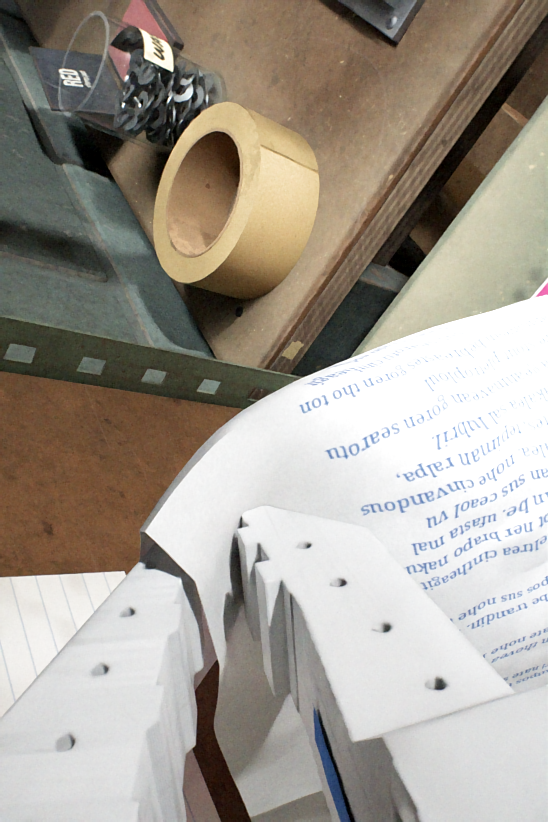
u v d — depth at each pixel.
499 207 0.399
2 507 0.295
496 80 0.389
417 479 0.120
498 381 0.128
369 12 0.428
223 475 0.101
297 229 0.445
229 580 0.105
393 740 0.052
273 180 0.426
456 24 0.385
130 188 0.636
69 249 0.534
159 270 0.592
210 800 0.247
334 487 0.116
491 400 0.126
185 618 0.095
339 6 0.458
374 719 0.066
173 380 0.417
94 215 0.604
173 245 0.479
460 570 0.132
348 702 0.069
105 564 0.302
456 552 0.129
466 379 0.125
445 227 0.912
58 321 0.455
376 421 0.116
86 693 0.074
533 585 0.142
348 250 0.430
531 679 0.172
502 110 0.869
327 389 0.114
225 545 0.102
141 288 0.551
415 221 0.534
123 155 0.654
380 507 0.120
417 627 0.078
